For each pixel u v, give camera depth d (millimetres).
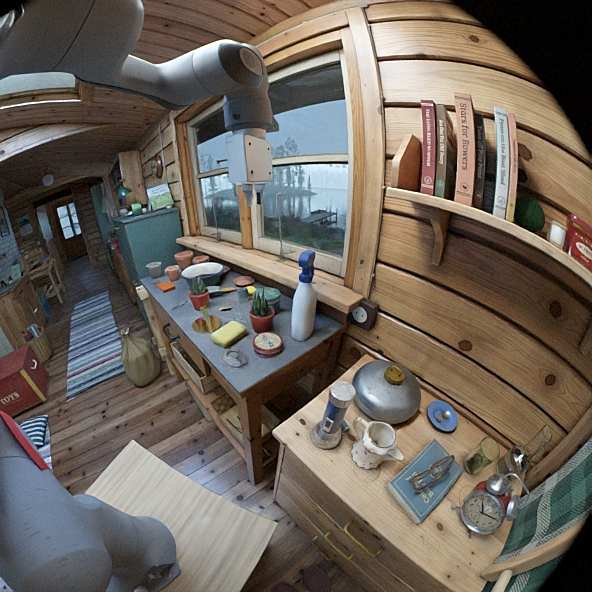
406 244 449
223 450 1184
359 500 347
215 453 1172
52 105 617
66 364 1889
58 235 5770
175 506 395
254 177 352
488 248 275
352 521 381
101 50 72
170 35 334
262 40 355
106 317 2564
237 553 311
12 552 53
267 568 663
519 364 265
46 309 2972
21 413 1379
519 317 250
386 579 324
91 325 2446
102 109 868
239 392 518
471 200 199
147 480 443
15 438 145
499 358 314
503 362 305
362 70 259
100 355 1959
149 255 1478
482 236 278
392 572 299
